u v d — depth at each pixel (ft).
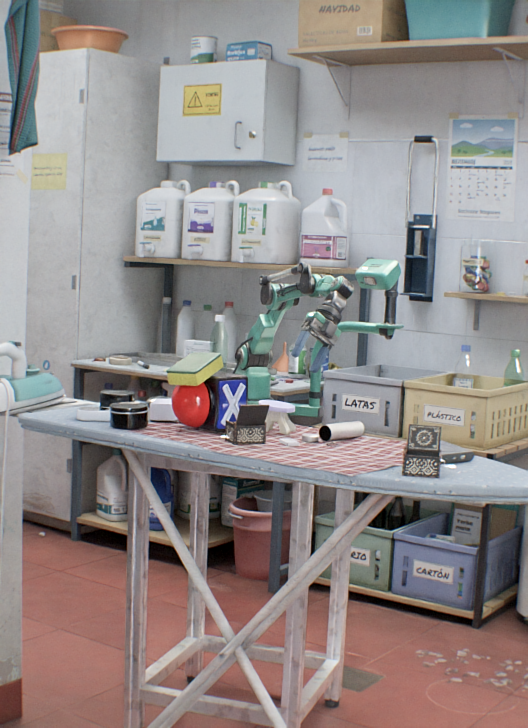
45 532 15.382
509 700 10.149
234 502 14.042
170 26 16.061
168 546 15.029
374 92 14.235
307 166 14.857
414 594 12.663
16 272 8.810
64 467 15.204
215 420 7.282
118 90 15.114
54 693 9.872
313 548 14.642
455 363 13.820
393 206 14.172
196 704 8.817
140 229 15.239
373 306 14.432
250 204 14.168
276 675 10.617
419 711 9.860
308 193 14.882
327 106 14.648
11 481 8.984
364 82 14.308
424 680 10.615
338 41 13.390
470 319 13.668
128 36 16.529
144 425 7.357
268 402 7.579
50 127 14.980
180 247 15.050
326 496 15.017
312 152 14.798
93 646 11.131
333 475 6.293
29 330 15.429
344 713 9.771
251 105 14.361
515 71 13.119
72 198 14.815
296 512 8.401
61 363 15.110
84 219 14.848
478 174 13.470
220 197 14.475
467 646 11.600
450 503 13.973
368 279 8.555
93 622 11.847
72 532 15.062
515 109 13.158
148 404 8.181
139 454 8.767
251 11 15.236
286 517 13.690
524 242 13.199
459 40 12.423
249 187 15.419
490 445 12.200
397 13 13.365
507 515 13.351
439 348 13.933
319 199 14.063
